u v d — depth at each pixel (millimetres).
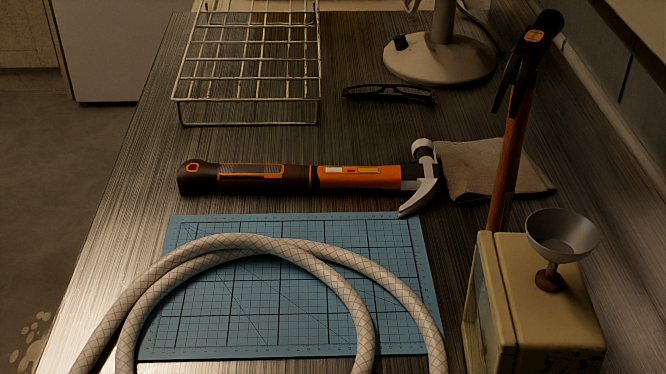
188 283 739
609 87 831
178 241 793
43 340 1807
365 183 862
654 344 679
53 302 1917
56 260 2054
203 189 878
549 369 519
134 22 2537
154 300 700
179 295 724
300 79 1021
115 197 863
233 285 737
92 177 2394
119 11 2510
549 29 618
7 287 1962
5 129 2641
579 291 548
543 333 513
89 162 2467
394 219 828
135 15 2521
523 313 529
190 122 1009
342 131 992
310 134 985
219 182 861
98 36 2564
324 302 718
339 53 1197
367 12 1344
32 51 2685
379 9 1434
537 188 873
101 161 2473
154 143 963
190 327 689
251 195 869
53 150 2528
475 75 1104
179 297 722
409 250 784
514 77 624
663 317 703
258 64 1161
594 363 513
